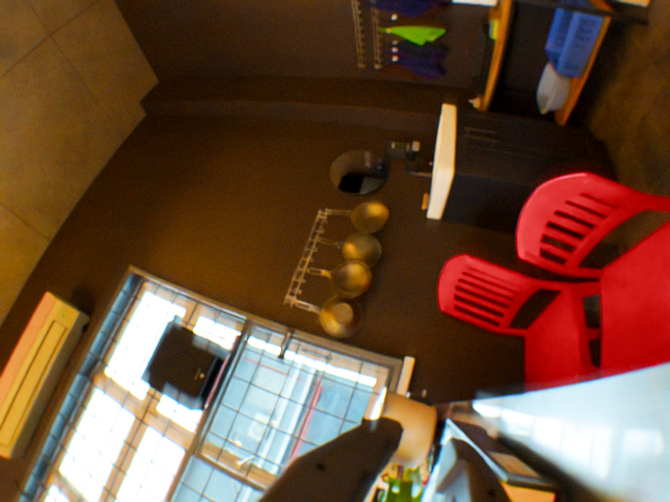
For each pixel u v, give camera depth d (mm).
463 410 658
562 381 713
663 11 700
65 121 2246
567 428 248
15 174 1932
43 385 1457
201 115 2762
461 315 1231
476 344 1221
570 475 207
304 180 2019
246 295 1650
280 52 2326
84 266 2051
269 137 2345
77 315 1687
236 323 1657
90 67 2333
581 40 1156
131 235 2108
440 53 1805
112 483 1133
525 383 954
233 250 1836
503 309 1107
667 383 140
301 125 2342
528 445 314
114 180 2541
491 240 1480
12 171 1905
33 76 1892
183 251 1918
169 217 2116
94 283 1938
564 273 718
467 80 1897
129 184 2449
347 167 1976
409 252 1570
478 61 1617
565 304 840
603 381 219
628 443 155
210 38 2424
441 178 1355
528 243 756
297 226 1830
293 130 2329
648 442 136
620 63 1046
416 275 1490
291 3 1936
